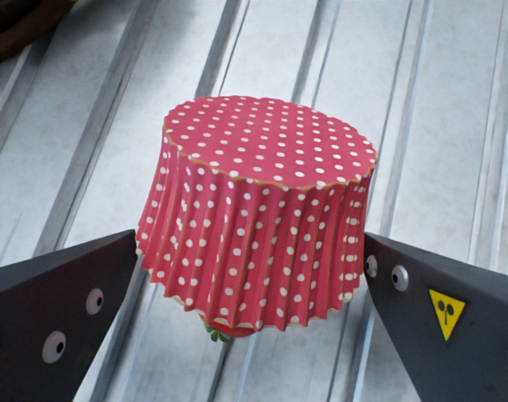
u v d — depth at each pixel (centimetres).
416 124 15.4
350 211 8.4
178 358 13.5
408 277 8.5
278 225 7.7
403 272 8.6
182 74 16.2
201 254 8.3
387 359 13.3
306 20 16.7
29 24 15.5
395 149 16.3
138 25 17.6
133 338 14.8
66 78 16.2
